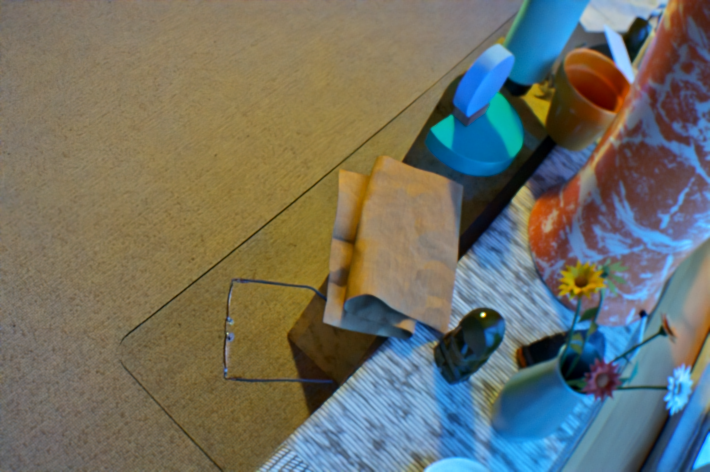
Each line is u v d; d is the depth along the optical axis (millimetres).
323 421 768
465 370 763
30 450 1464
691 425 765
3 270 1722
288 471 733
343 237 911
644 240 720
